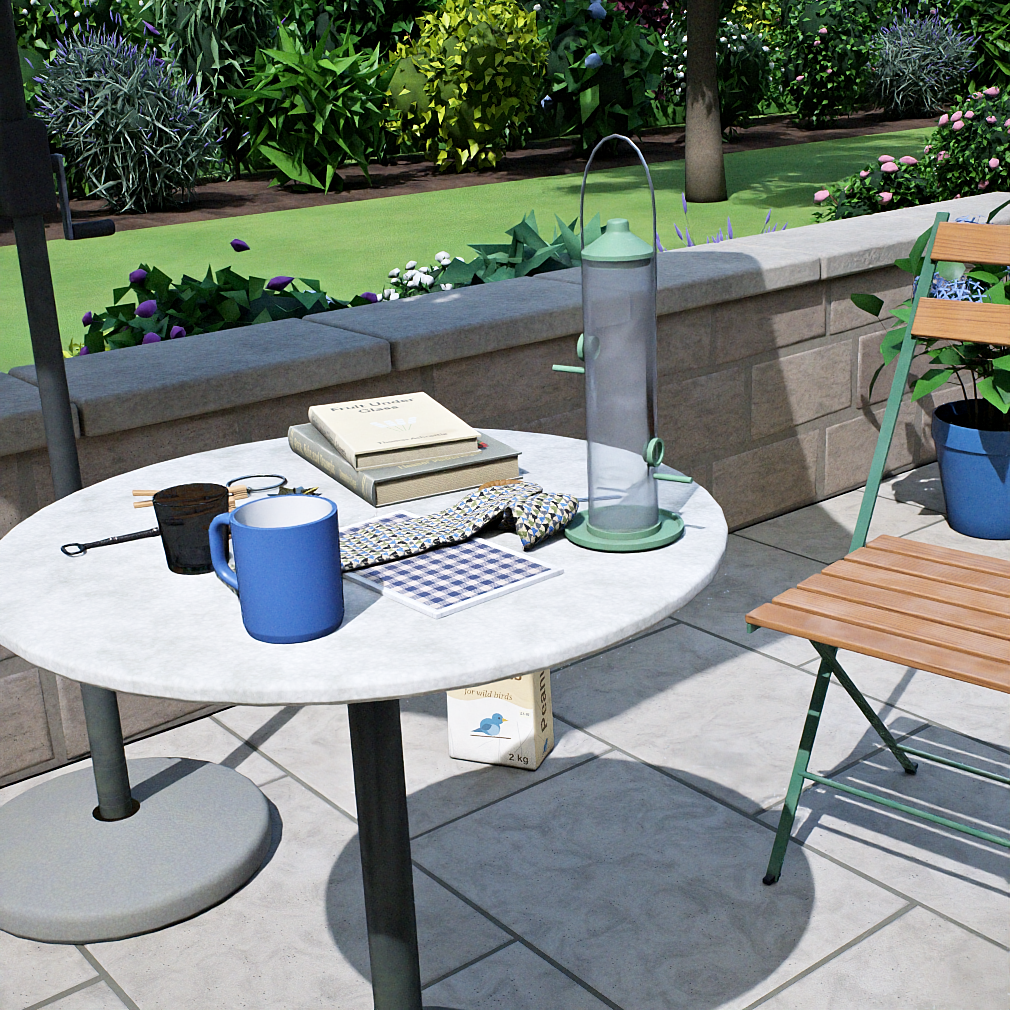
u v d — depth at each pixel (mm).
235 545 1104
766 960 1869
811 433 3518
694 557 1252
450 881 2073
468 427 1505
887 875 2040
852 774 2313
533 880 2066
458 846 2160
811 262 3331
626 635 1132
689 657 2759
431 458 1466
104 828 2104
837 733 2444
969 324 1992
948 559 1946
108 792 2113
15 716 2383
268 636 1111
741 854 2106
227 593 1220
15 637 1155
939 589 1848
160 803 2169
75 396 2342
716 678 2667
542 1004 1804
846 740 2419
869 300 3306
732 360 3280
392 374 2703
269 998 1840
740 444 3365
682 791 2285
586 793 2292
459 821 2228
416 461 1461
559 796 2287
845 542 3313
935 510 3500
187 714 2592
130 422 2363
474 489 1463
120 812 2128
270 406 2554
